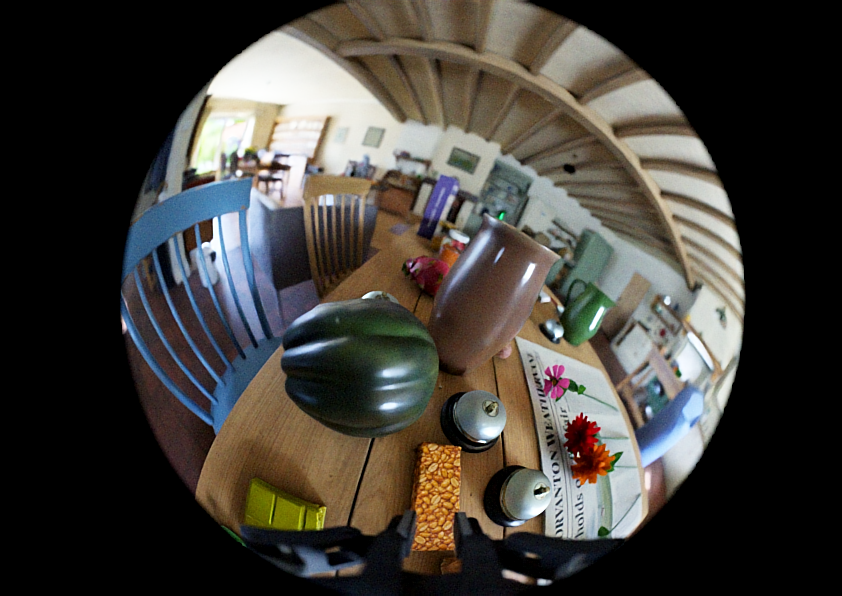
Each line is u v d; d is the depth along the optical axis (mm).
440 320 218
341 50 560
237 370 300
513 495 102
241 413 95
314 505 65
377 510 86
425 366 125
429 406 201
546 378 308
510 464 158
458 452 150
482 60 693
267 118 2617
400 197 4074
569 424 191
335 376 96
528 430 206
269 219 590
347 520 68
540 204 3600
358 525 67
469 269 187
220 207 195
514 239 155
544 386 283
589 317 427
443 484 117
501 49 517
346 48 545
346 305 131
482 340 195
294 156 3507
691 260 911
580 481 127
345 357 100
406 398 114
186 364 348
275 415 117
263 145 3337
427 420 185
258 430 95
